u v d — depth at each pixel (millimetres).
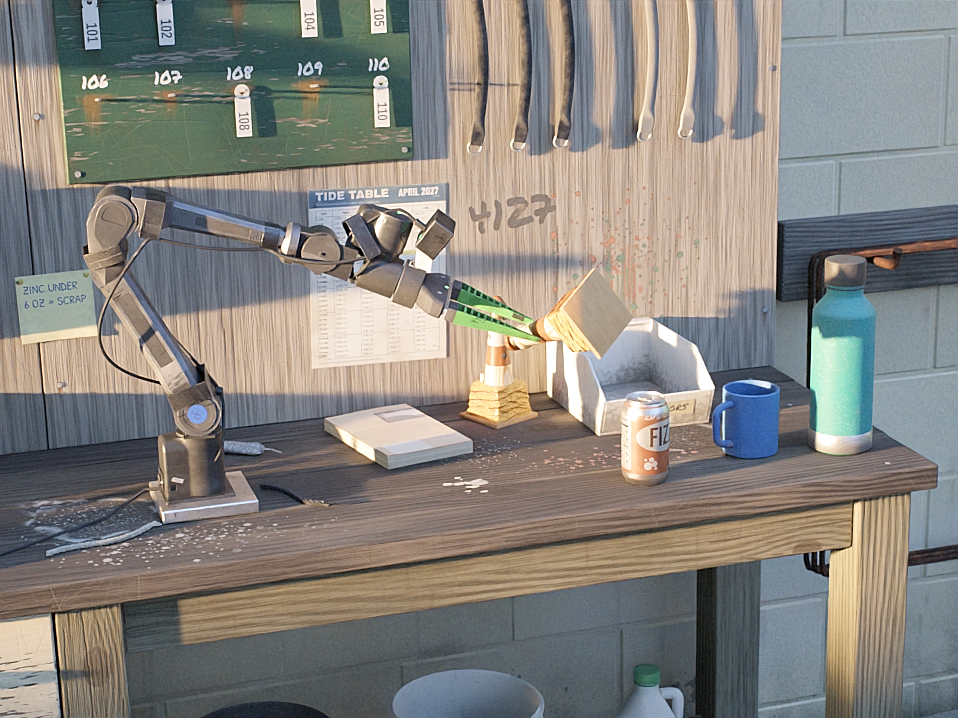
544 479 2682
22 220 2747
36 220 2753
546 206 2991
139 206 2447
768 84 3055
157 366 2523
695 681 3452
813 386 2744
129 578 2370
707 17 2993
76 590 2353
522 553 2582
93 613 2399
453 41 2876
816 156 3258
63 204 2759
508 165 2954
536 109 2945
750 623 3273
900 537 2747
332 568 2452
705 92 3025
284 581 2485
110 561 2413
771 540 2699
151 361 2522
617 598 3359
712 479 2658
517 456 2772
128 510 2590
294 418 2953
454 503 2589
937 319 3416
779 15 3030
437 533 2487
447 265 2966
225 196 2830
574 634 3355
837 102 3241
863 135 3273
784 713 3532
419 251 2529
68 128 2722
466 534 2498
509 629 3313
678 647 3422
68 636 2397
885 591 2763
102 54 2710
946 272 3362
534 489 2635
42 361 2809
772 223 3121
